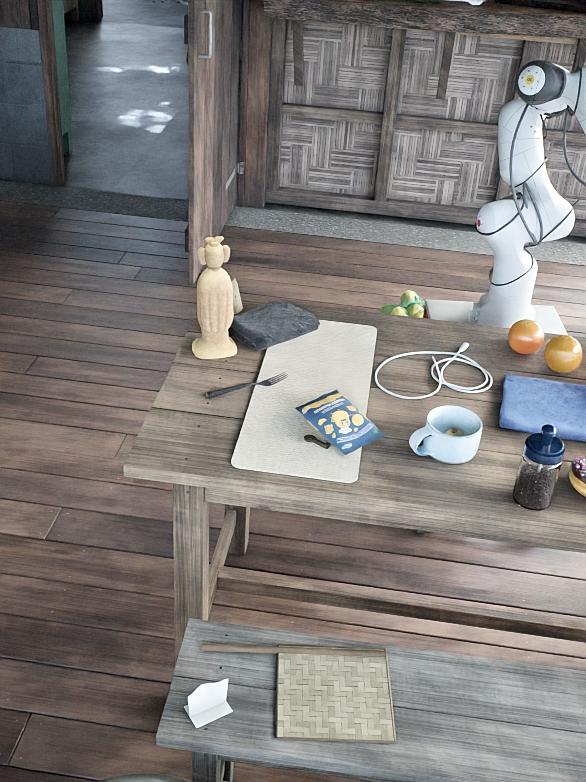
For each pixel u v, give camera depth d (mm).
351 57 4316
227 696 1652
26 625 2332
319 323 2160
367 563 2590
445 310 2665
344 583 2520
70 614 2371
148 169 5036
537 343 2085
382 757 1567
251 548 2613
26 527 2630
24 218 4404
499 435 1848
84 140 5365
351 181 4627
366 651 1745
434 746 1591
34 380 3257
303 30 4280
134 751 2052
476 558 2633
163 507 2737
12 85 4510
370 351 2085
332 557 2602
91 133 5474
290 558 2588
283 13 3923
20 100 4545
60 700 2152
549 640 2392
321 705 1643
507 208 2321
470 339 2166
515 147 2327
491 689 1699
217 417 1843
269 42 4237
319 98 4432
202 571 1887
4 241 4182
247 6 4164
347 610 2438
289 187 4688
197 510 1801
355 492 1674
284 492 1683
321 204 4657
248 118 4436
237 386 1914
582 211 4546
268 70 4305
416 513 1667
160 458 1723
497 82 4282
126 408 3152
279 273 4075
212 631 1775
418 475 1726
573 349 2013
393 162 4547
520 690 1701
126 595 2436
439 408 1800
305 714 1625
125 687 2193
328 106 4663
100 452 2938
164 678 2221
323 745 1579
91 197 4664
